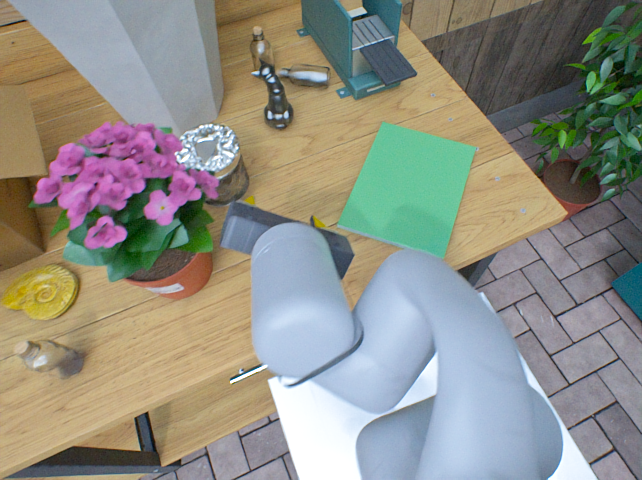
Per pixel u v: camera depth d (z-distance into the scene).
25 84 0.845
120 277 0.491
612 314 1.523
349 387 0.325
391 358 0.316
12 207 0.628
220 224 0.683
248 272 0.642
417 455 0.330
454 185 0.698
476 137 0.760
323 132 0.772
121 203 0.408
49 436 0.539
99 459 0.879
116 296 0.627
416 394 0.648
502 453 0.223
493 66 1.515
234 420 1.210
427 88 0.820
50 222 0.691
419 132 0.754
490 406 0.232
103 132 0.476
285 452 1.331
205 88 0.715
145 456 1.091
